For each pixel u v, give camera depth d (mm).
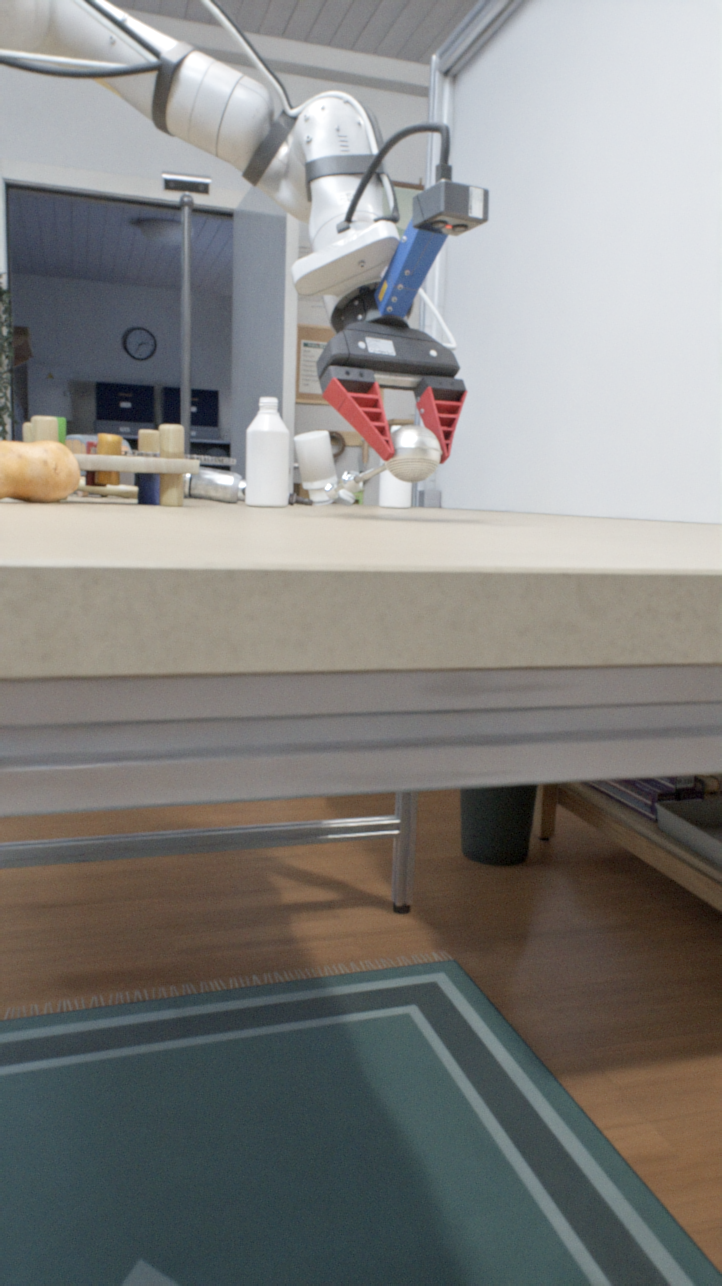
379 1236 1204
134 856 1928
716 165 1135
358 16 3479
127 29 803
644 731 317
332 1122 1414
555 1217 1247
